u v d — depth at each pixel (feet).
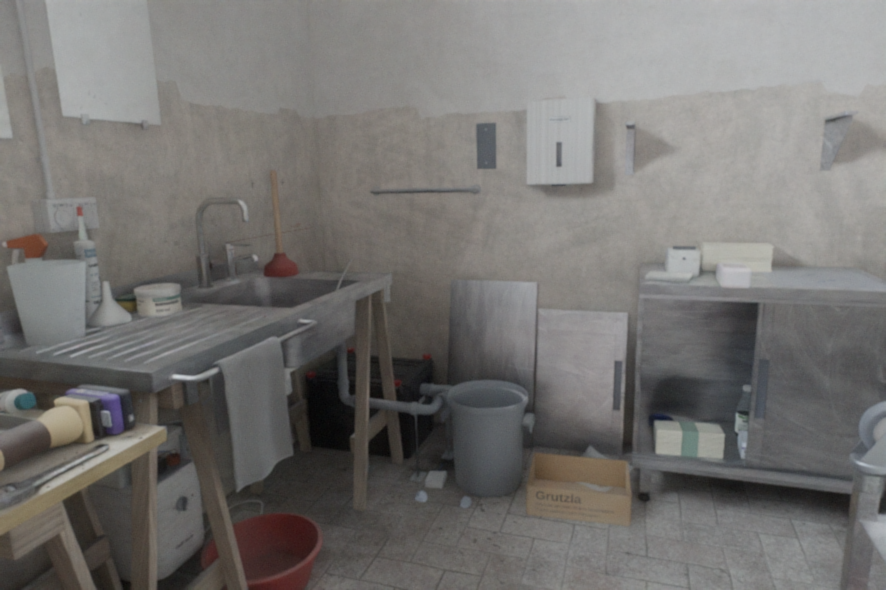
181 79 6.743
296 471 8.399
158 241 6.510
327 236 9.865
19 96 5.003
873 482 3.033
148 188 6.348
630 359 8.733
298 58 8.986
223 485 7.724
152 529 4.088
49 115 5.261
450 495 7.677
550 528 6.918
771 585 5.896
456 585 5.997
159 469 5.780
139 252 6.268
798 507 7.230
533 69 8.342
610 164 8.275
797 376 6.632
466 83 8.667
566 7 8.052
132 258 6.185
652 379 8.596
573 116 7.923
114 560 5.761
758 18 7.404
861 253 7.565
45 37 5.205
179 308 5.577
